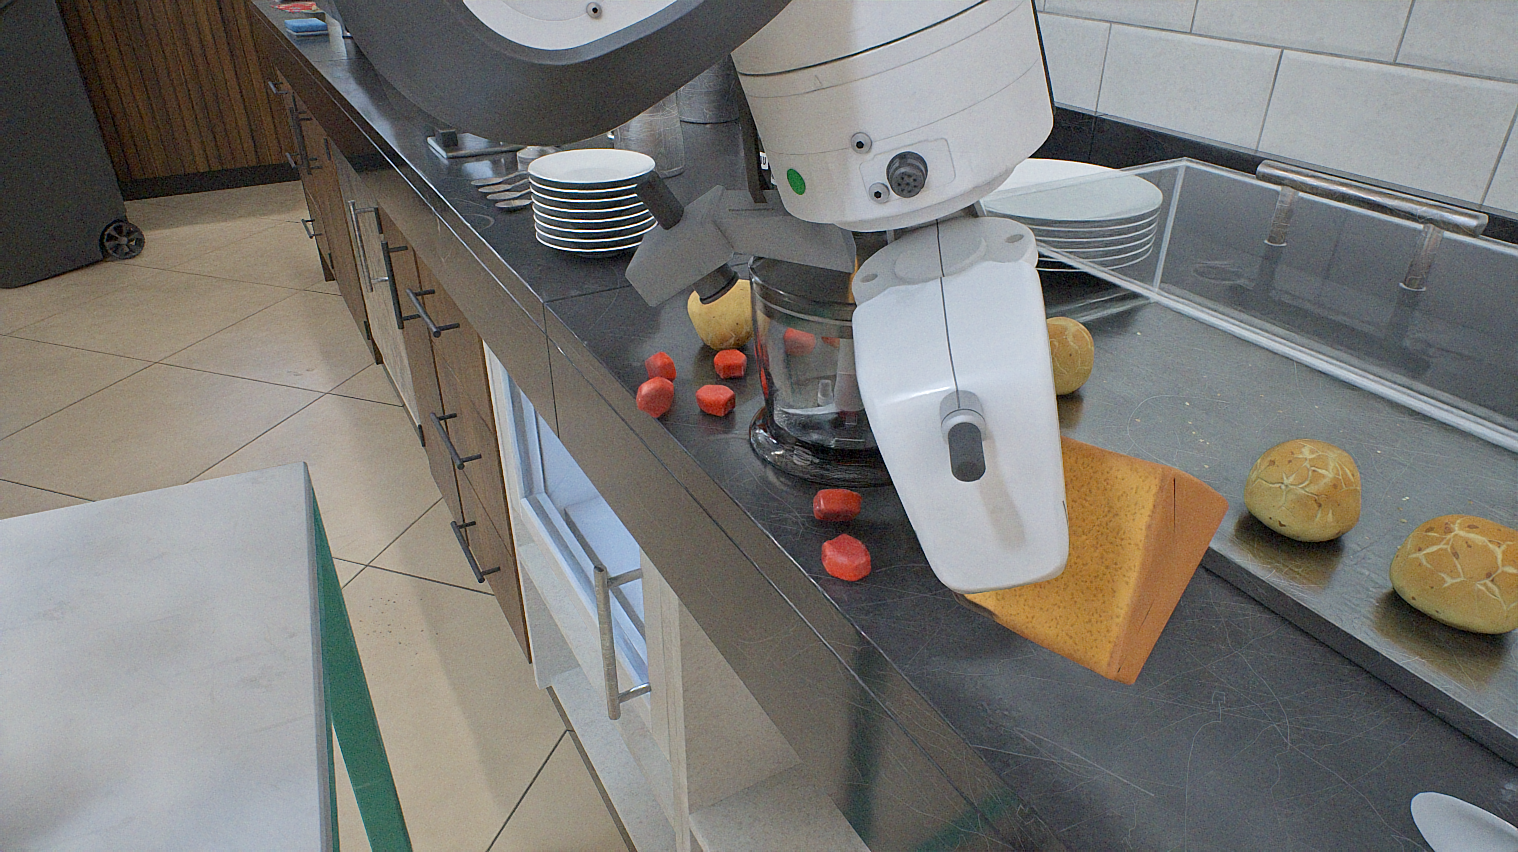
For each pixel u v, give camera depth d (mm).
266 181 4383
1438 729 398
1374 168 813
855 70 250
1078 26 1043
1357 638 423
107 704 392
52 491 2188
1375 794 369
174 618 438
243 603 447
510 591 1496
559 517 1225
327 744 404
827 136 264
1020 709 406
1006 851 385
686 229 311
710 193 331
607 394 701
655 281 319
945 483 255
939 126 257
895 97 253
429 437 1902
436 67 213
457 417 1532
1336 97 826
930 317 272
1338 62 817
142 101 3978
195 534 494
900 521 525
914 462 254
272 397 2587
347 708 621
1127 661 324
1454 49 741
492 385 1227
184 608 444
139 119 4002
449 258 1102
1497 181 737
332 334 2947
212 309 3112
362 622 1805
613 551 1232
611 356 705
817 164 272
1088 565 333
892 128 257
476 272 993
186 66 4002
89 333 2942
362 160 1539
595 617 1060
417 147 1252
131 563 473
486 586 1899
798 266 518
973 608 372
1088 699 411
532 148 1184
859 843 884
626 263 877
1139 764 381
